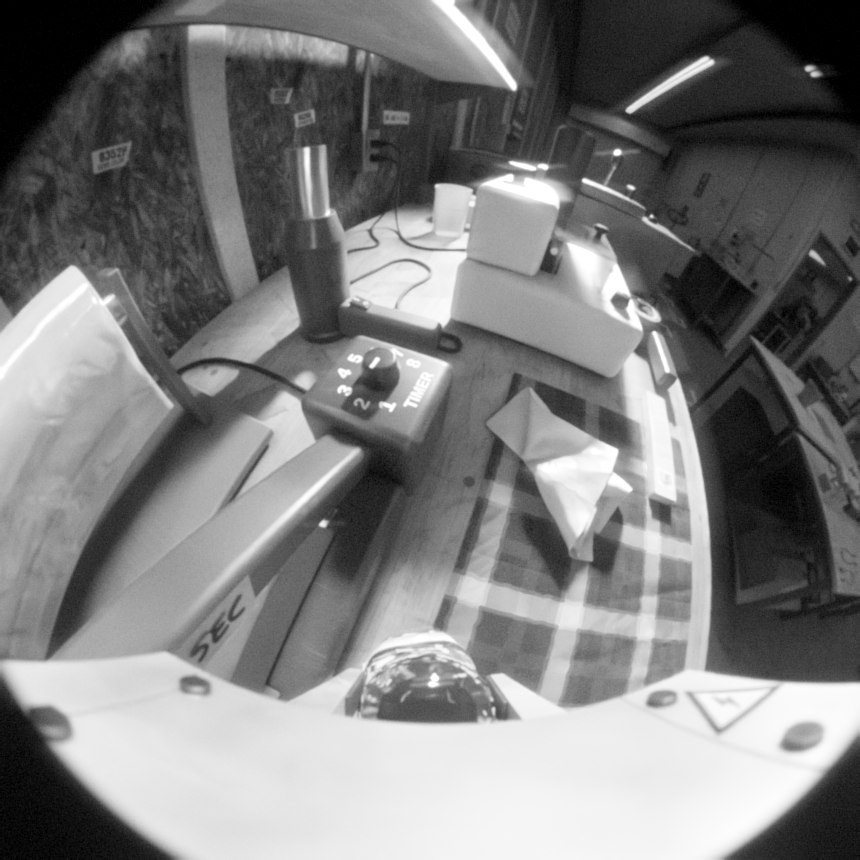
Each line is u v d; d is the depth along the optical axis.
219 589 0.066
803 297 2.169
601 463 0.249
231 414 0.249
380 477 0.204
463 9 0.321
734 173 1.987
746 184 1.785
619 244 0.542
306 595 0.148
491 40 0.543
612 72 1.872
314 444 0.157
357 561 0.167
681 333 2.605
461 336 0.388
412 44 0.212
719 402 1.980
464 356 0.365
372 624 0.185
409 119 0.583
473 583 0.214
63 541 0.126
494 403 0.326
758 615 0.895
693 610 0.205
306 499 0.118
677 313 2.966
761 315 2.011
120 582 0.129
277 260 0.479
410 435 0.171
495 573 0.220
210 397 0.256
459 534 0.237
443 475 0.267
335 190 0.522
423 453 0.202
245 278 0.406
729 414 1.342
